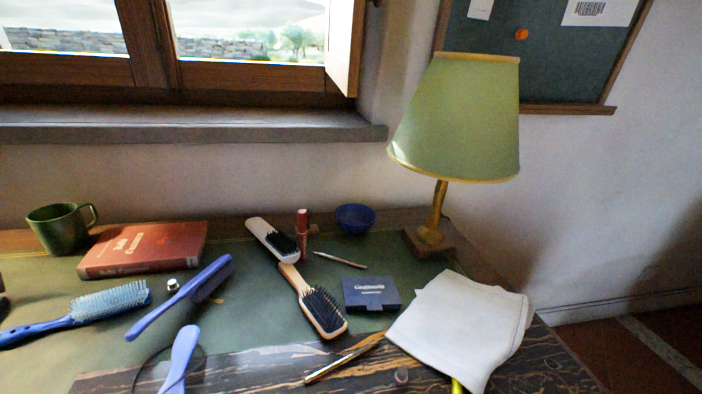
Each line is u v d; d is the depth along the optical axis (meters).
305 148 0.773
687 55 0.864
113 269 0.586
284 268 0.621
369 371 0.454
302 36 39.297
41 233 0.603
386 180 0.872
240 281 0.605
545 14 0.713
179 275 0.610
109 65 0.729
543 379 0.459
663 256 1.387
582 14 0.729
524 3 0.690
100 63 0.724
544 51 0.758
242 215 0.834
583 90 0.839
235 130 0.686
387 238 0.767
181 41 12.965
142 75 0.753
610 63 0.813
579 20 0.735
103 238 0.653
